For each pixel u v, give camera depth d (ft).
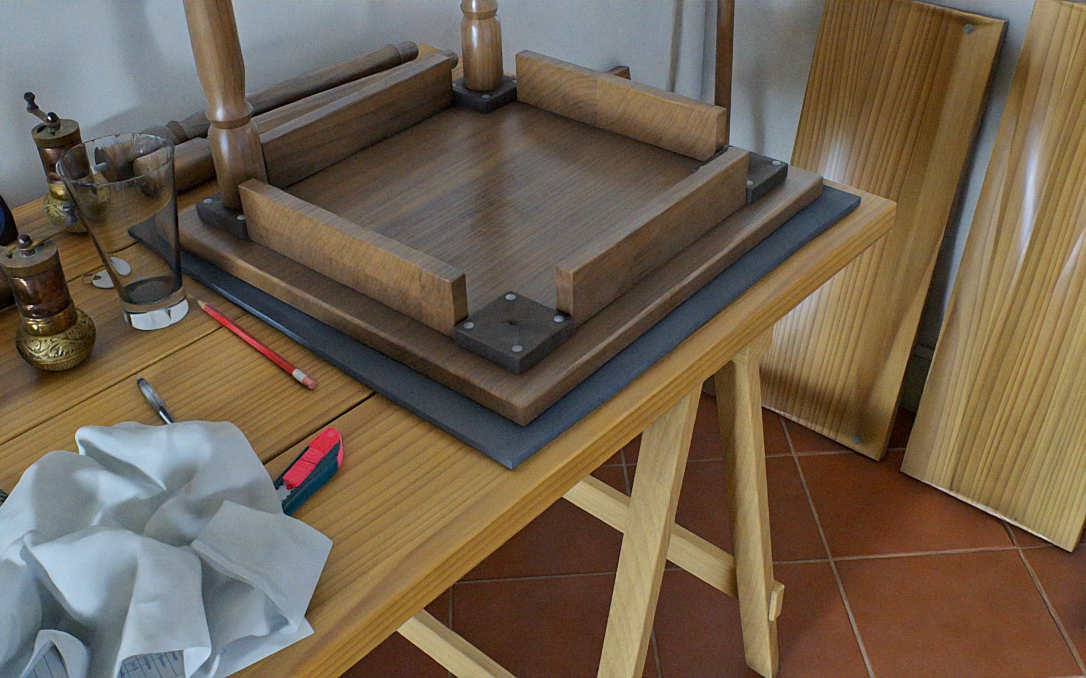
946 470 6.318
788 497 6.390
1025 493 6.052
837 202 3.683
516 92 4.198
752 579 4.813
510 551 6.112
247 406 2.951
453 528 2.578
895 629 5.625
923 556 6.009
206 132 4.084
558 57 5.875
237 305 3.335
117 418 2.925
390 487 2.693
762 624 5.024
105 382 3.051
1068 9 5.265
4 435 2.883
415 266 2.962
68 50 3.911
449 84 4.130
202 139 3.905
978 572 5.909
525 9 5.555
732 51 6.208
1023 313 5.793
